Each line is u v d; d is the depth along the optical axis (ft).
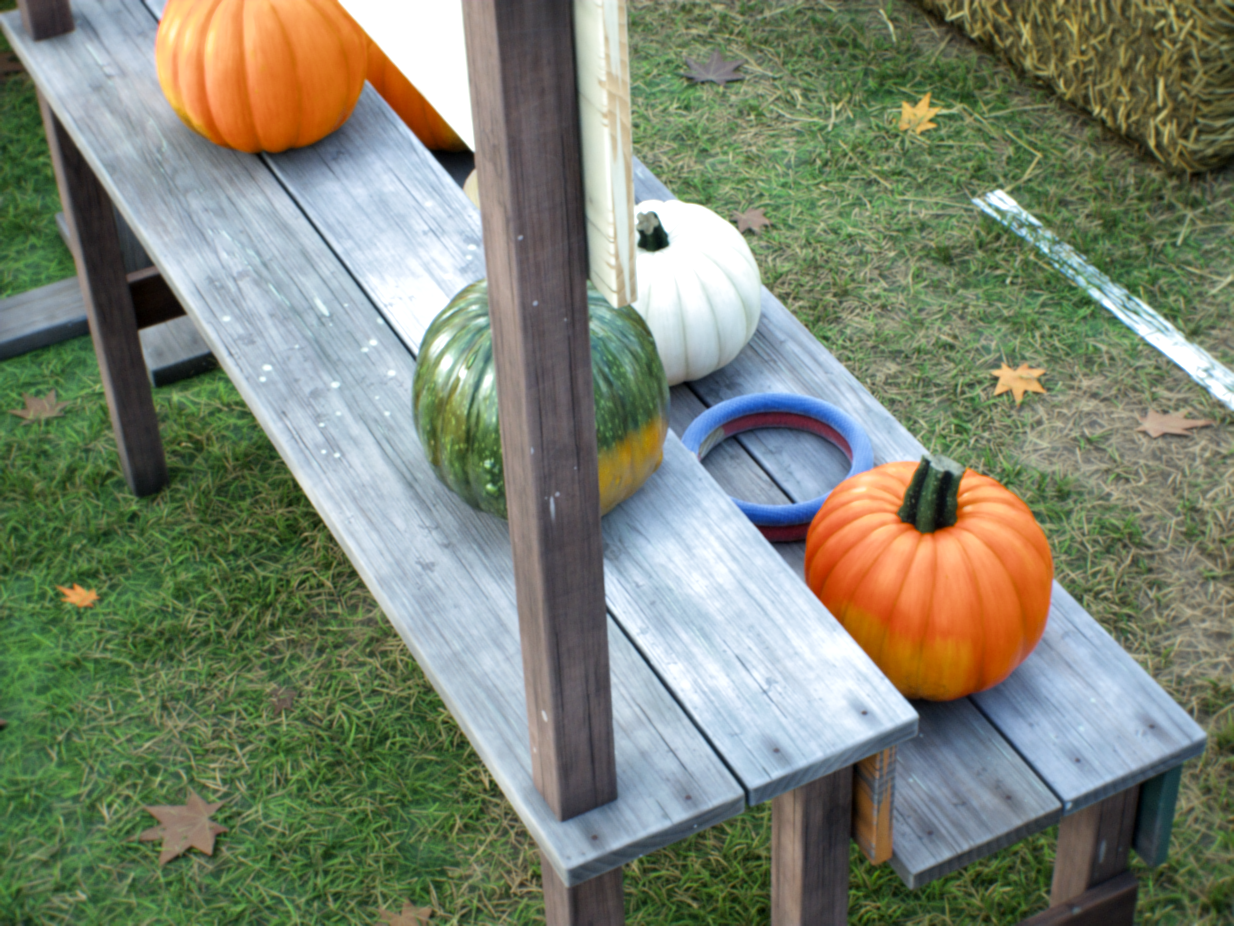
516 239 4.306
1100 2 10.689
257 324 6.766
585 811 5.336
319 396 6.508
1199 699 8.274
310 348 6.672
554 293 4.422
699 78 11.504
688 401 7.321
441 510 6.134
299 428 6.407
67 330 10.109
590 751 5.225
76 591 8.929
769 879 7.727
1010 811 6.027
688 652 5.712
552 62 4.120
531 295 4.398
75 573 8.979
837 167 10.878
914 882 5.914
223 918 7.728
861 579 6.111
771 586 5.875
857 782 5.814
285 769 8.220
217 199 7.254
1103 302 10.044
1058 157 10.854
